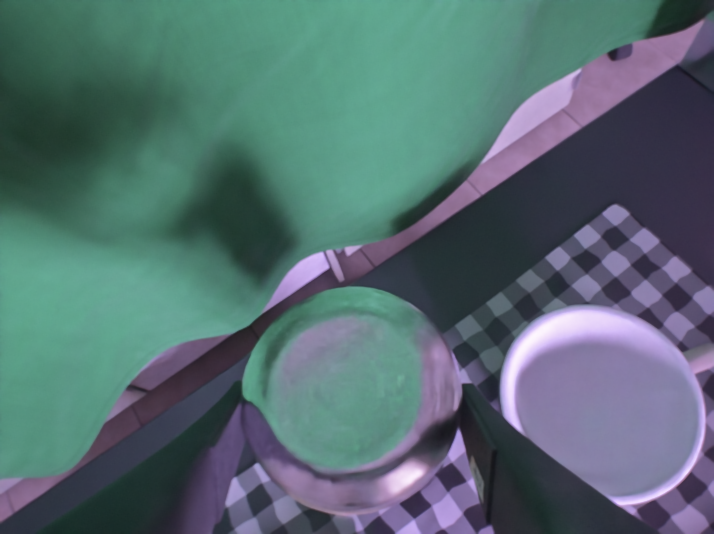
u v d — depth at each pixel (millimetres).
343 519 230
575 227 268
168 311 229
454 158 253
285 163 202
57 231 157
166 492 90
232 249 217
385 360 128
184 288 211
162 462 100
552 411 227
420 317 134
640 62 1292
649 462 191
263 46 150
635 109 290
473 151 265
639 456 198
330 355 131
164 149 156
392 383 126
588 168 280
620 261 258
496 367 246
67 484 251
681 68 296
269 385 129
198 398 259
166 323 243
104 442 1103
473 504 226
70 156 132
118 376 256
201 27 139
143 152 149
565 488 92
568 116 1261
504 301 258
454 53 187
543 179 281
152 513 84
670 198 268
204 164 175
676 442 187
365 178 222
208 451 107
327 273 1185
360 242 276
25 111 117
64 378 223
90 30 118
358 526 228
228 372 262
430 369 126
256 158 193
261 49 151
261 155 193
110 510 84
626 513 85
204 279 213
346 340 132
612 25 285
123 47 127
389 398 125
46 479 1089
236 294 239
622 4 273
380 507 121
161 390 1130
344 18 147
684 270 252
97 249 170
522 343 201
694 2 286
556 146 287
